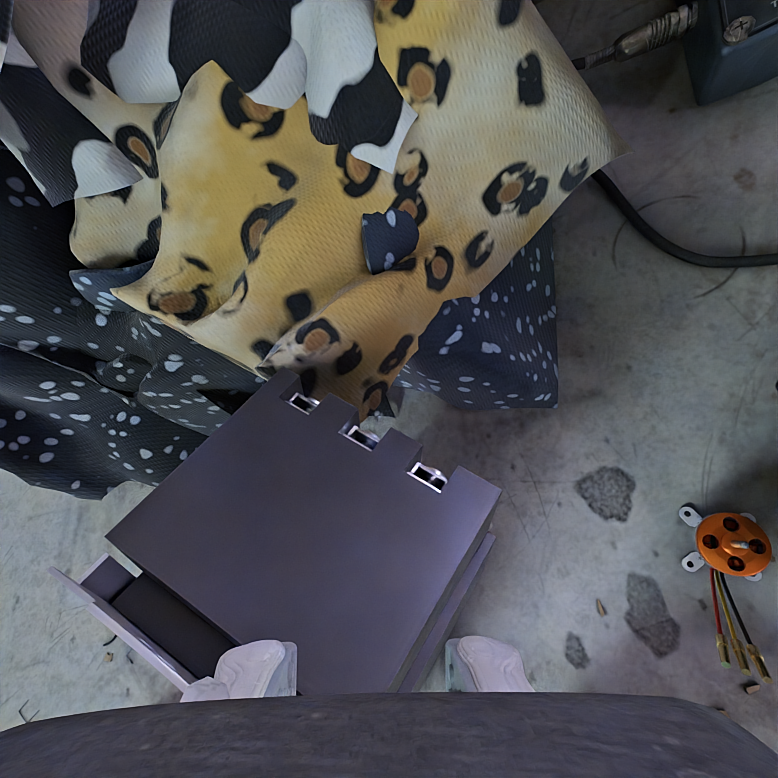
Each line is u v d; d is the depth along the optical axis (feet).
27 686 1.207
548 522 0.999
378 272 0.713
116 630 0.428
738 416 0.959
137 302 0.716
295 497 0.559
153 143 0.699
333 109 0.617
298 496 0.559
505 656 0.319
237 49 0.610
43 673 1.205
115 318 0.888
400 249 0.730
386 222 0.710
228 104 0.636
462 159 0.705
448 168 0.709
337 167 0.653
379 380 0.810
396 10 0.571
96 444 1.100
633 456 0.987
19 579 1.276
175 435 1.110
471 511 0.551
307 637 0.481
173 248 0.703
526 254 0.967
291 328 0.696
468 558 0.584
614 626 0.936
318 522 0.543
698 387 0.985
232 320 0.668
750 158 1.056
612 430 1.006
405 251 0.736
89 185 0.727
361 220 0.693
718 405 0.971
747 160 1.056
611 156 0.814
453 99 0.648
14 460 1.036
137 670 1.150
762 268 1.005
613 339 1.043
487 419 1.072
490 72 0.640
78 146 0.688
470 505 0.554
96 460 1.130
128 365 0.953
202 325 0.673
